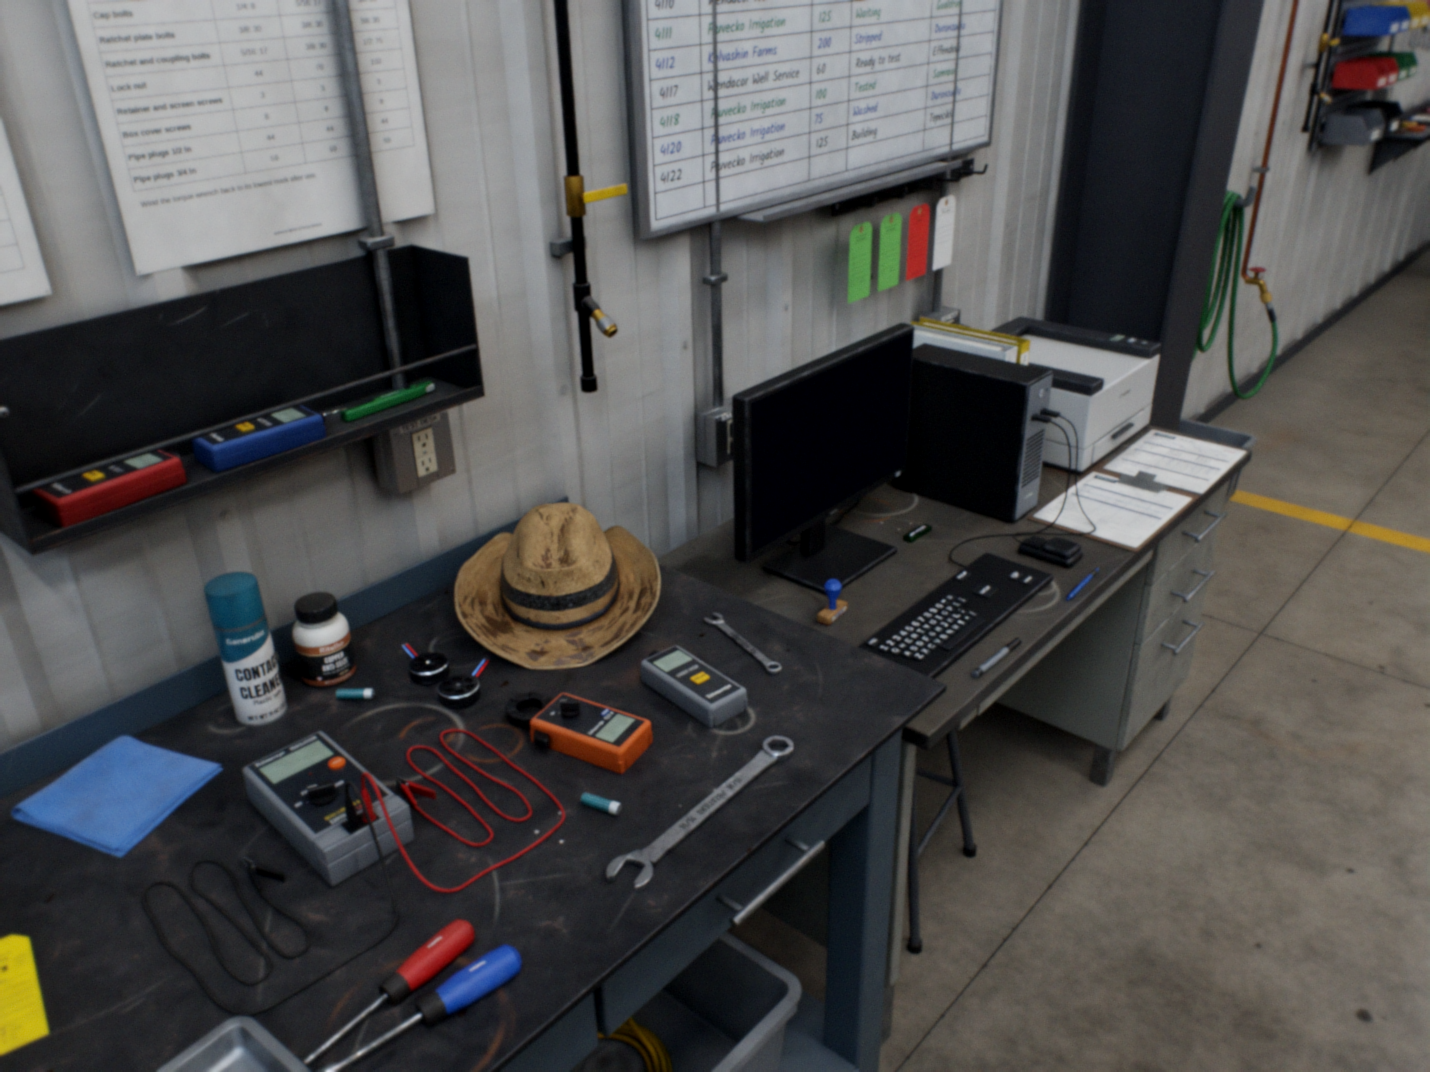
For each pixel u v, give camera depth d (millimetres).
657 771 1413
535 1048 1148
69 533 1260
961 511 2364
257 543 1603
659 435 2184
